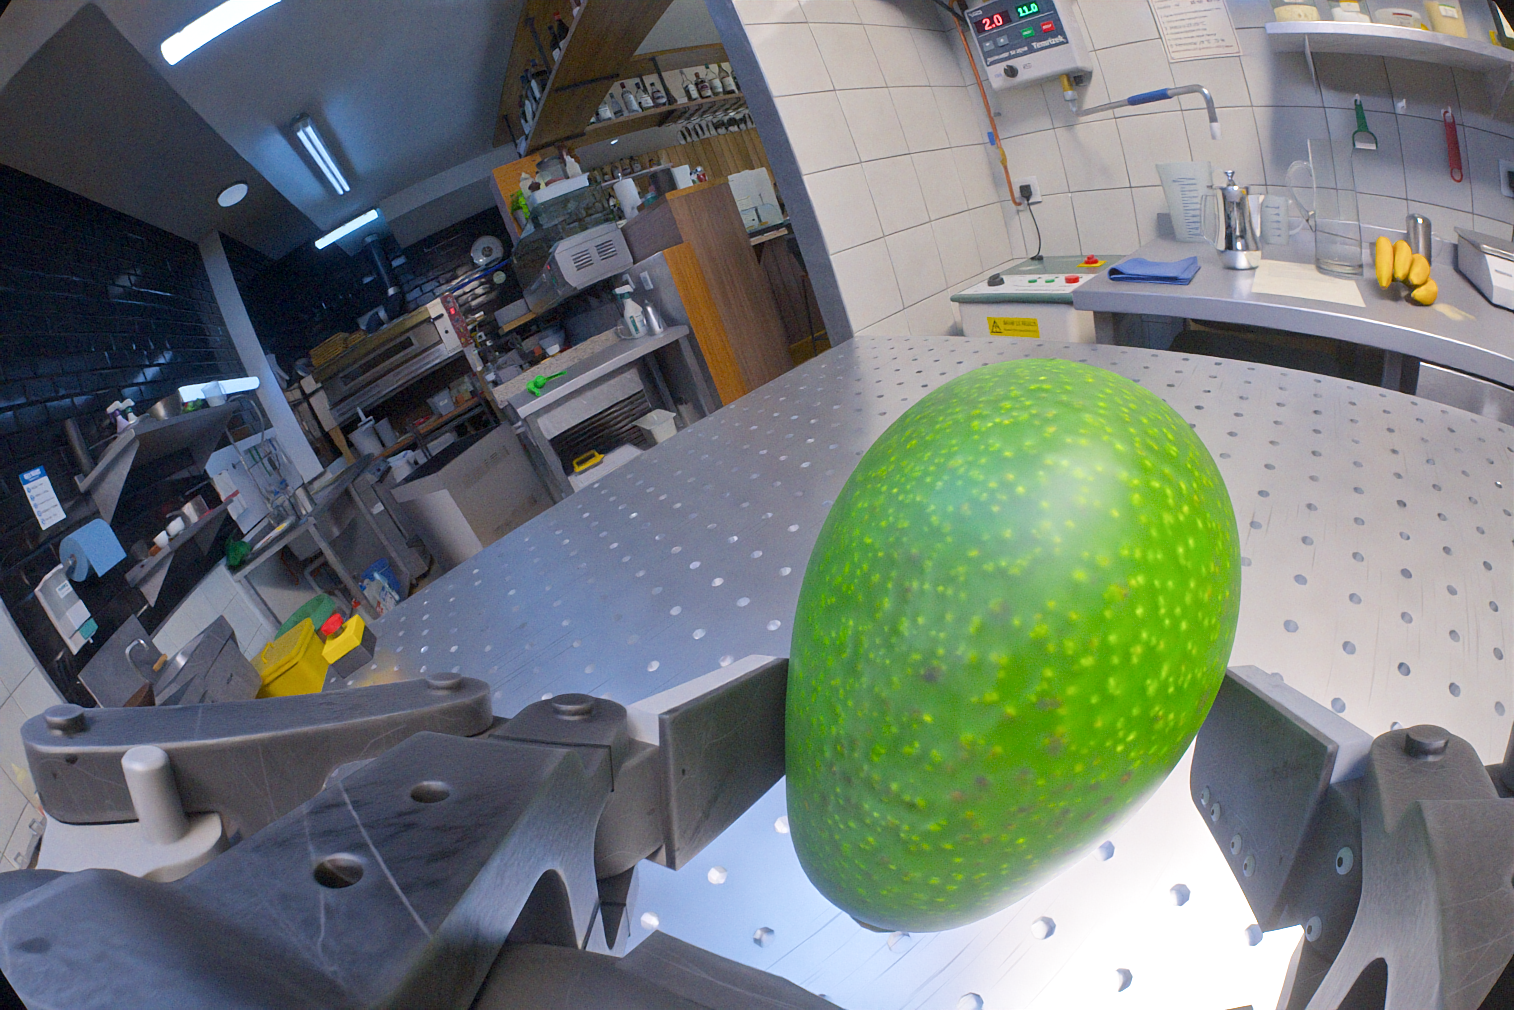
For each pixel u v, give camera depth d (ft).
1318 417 1.117
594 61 5.879
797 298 13.223
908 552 0.176
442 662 1.820
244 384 7.666
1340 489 0.863
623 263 8.163
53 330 2.020
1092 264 3.657
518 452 7.887
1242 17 1.481
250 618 5.485
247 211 7.342
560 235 10.865
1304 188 1.944
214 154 4.644
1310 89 1.400
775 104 3.130
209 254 6.959
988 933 0.570
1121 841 0.595
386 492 9.638
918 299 4.282
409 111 6.721
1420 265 0.859
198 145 4.053
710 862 0.857
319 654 5.012
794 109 3.214
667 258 6.493
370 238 11.849
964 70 3.887
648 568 1.927
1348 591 0.655
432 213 11.844
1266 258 2.064
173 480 4.608
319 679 4.729
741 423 2.983
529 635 1.793
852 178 3.625
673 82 11.712
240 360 8.199
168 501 4.343
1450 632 0.373
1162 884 0.493
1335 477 0.903
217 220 6.591
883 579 0.181
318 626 5.505
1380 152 1.154
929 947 0.587
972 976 0.516
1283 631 0.710
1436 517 0.556
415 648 1.994
